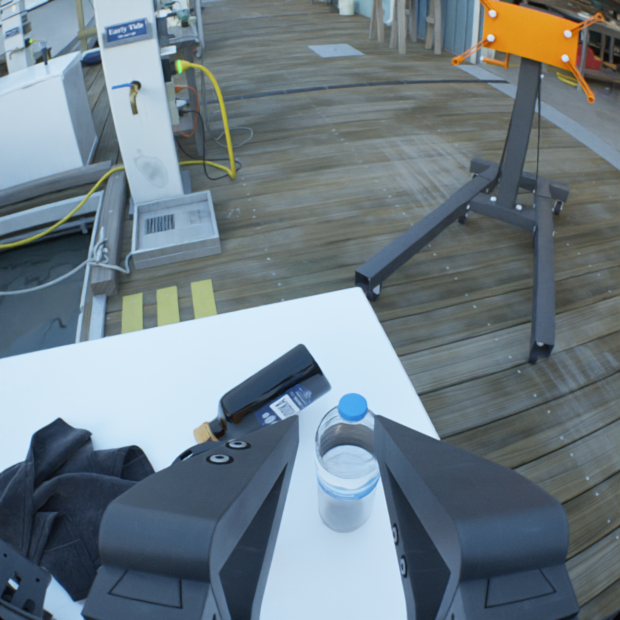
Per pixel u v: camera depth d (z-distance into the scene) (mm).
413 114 2745
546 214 1613
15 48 3334
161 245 1705
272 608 342
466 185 1763
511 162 1522
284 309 613
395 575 361
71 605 324
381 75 3407
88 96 3453
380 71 3501
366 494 336
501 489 76
